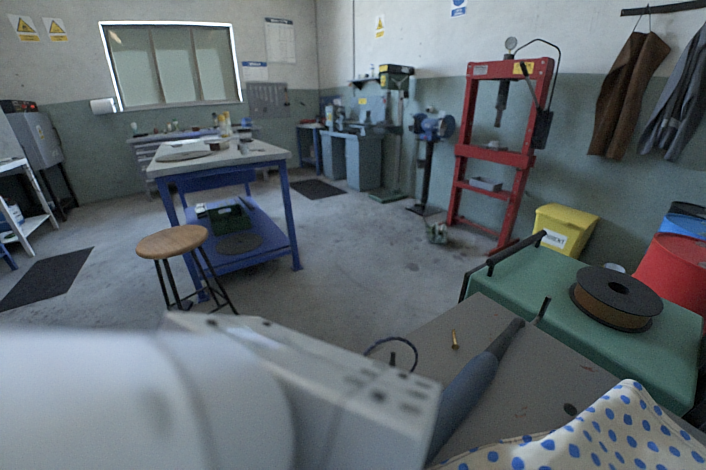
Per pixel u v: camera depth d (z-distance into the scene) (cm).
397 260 217.8
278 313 161.3
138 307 161.3
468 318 41.1
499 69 186.9
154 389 5.0
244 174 248.3
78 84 291.5
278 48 419.4
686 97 120.8
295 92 468.2
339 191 385.4
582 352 52.0
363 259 218.7
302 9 411.5
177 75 369.3
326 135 415.0
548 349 35.3
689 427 24.0
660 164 149.4
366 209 321.3
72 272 193.5
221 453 5.3
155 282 186.0
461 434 25.9
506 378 31.6
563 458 20.1
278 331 16.5
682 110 124.3
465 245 242.2
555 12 168.9
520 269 75.0
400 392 11.1
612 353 47.8
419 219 295.4
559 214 184.0
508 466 21.6
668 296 79.7
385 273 201.1
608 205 182.9
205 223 231.6
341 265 210.4
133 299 168.1
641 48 136.3
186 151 169.2
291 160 519.7
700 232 95.0
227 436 5.6
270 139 479.3
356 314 161.7
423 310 165.2
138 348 5.8
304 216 300.3
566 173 201.6
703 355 44.1
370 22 328.8
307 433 8.8
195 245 113.1
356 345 140.6
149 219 294.7
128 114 341.5
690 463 20.7
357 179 375.7
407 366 33.4
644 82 139.4
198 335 8.3
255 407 6.8
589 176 188.3
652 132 142.7
